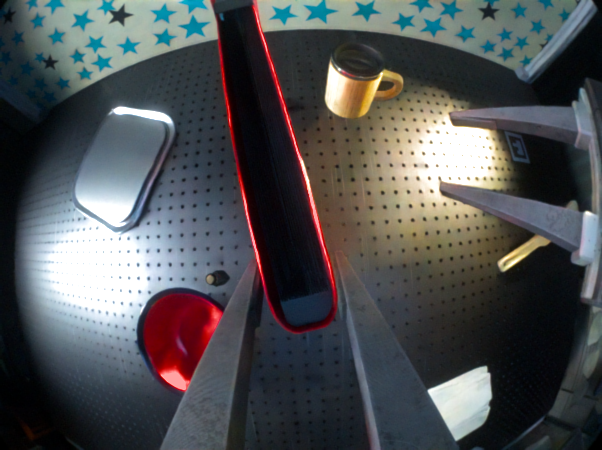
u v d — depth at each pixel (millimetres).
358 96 373
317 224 94
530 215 84
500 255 395
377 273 394
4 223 820
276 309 96
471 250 398
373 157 428
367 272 395
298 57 471
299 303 95
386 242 403
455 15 372
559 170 432
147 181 422
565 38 195
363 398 55
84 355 359
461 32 425
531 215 84
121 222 404
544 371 333
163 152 433
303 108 452
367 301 79
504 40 387
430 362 364
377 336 65
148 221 411
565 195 418
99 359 360
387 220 409
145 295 388
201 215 412
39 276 388
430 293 387
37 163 447
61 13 182
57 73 363
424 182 420
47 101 442
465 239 402
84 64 399
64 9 177
